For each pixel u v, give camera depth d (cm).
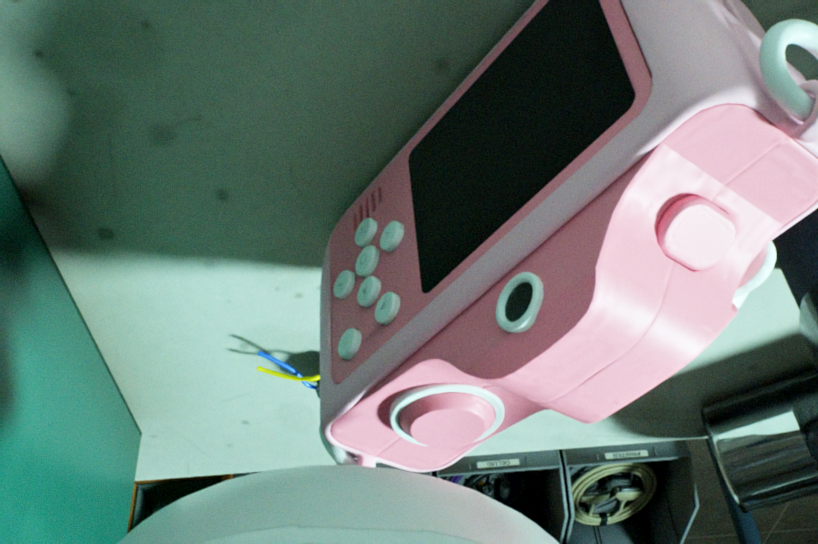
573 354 12.6
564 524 145.9
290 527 7.1
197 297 21.6
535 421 26.6
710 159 11.8
